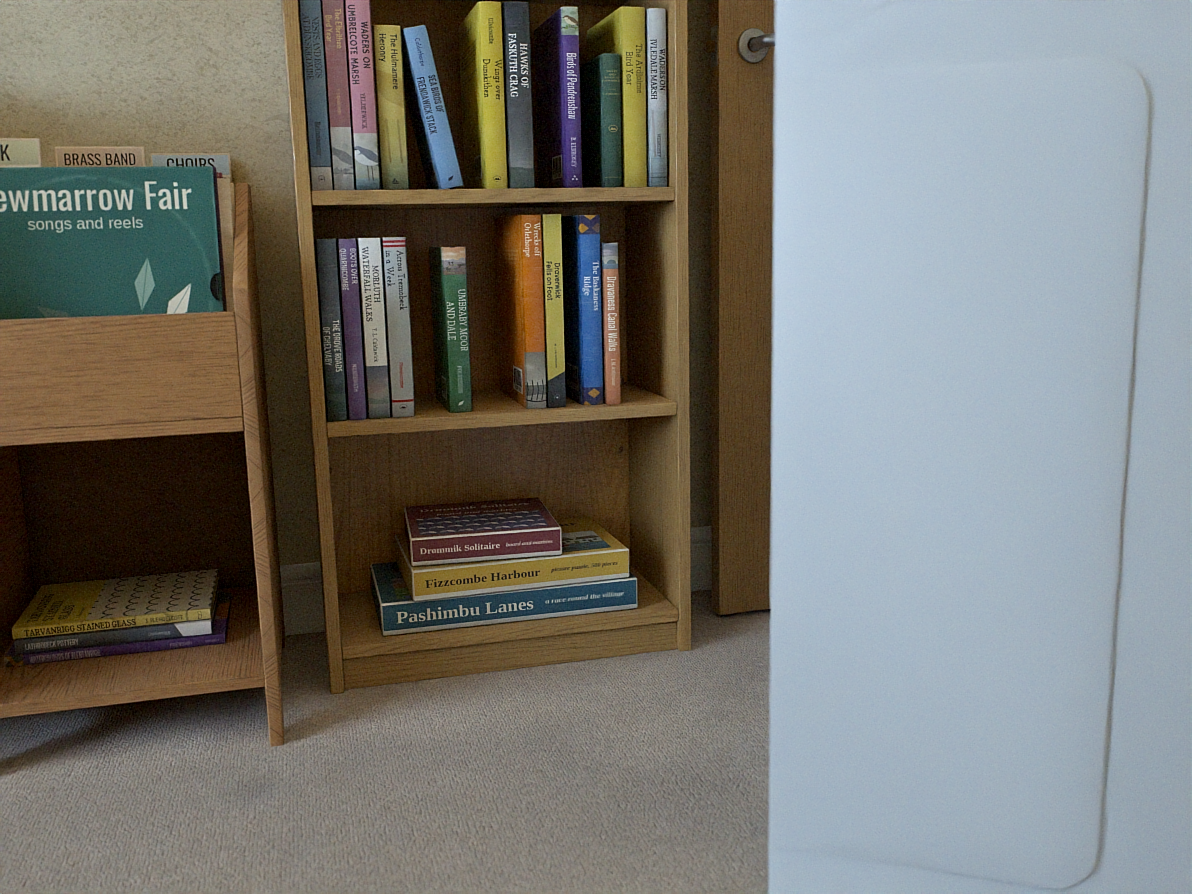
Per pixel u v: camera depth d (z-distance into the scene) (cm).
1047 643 89.0
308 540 186.7
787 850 99.7
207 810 130.2
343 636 166.5
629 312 189.9
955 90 83.6
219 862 119.2
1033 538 87.8
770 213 180.4
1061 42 81.2
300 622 187.2
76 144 167.3
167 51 168.3
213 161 171.1
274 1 171.0
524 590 170.3
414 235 179.9
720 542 188.0
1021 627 89.4
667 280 169.5
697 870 115.7
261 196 175.4
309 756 143.3
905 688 93.2
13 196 139.2
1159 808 89.0
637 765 138.9
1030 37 81.8
